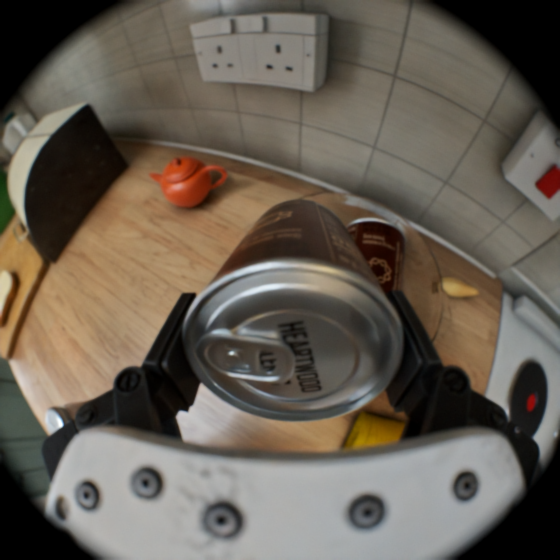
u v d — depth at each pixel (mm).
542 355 217
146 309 283
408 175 242
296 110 239
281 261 57
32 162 195
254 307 65
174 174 271
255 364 77
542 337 228
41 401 231
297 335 70
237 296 65
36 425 601
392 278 201
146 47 185
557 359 205
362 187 305
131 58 207
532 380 200
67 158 255
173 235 322
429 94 139
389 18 87
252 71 176
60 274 315
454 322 255
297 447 219
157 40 173
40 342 270
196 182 286
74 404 166
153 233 326
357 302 62
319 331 68
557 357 207
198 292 288
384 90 163
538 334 232
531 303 225
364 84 168
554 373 198
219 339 71
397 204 295
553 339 207
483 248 252
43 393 237
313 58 140
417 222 300
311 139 273
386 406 228
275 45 138
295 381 81
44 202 252
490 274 274
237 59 165
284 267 56
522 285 246
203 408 238
